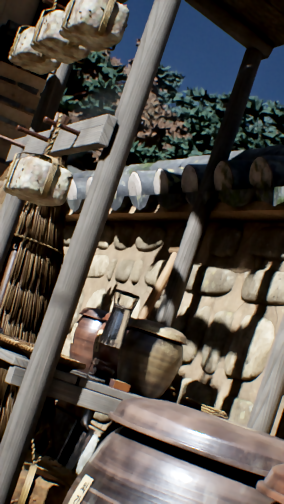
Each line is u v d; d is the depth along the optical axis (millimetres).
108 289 4038
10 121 5456
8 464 2268
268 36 3265
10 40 5454
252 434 1909
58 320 2300
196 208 3232
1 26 5615
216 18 3232
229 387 2930
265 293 2897
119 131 2343
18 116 5478
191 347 3188
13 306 3362
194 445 1846
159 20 2370
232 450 1838
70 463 3342
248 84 3270
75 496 1955
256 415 2501
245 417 2773
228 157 3264
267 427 2496
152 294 3436
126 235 4032
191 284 3344
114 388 2424
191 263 3218
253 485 1847
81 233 2322
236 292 3087
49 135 2465
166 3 2375
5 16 5884
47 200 2369
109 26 2398
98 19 2388
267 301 2883
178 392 3203
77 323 2945
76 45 2553
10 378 2326
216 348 3050
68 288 2307
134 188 3817
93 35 2419
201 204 3227
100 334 2757
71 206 4421
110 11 2388
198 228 3220
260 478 1866
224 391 2948
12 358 2338
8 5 5888
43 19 2680
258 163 2940
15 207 3007
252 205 3000
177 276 3203
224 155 3246
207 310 3201
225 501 1819
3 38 5516
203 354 3106
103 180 2332
